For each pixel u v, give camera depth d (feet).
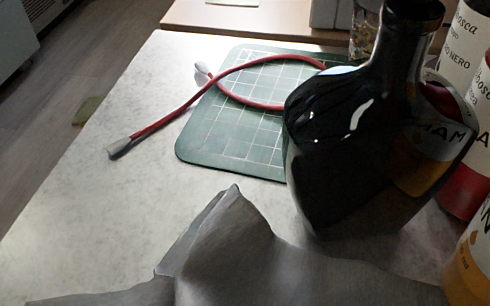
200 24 2.001
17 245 1.133
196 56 1.799
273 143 1.385
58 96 6.437
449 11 2.031
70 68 6.989
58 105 6.275
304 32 1.922
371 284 0.993
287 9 2.089
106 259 1.095
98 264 1.086
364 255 1.085
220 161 1.331
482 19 1.074
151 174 1.308
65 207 1.223
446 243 1.104
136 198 1.240
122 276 1.059
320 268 1.044
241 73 1.686
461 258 0.898
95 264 1.086
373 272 1.020
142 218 1.187
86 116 5.810
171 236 1.140
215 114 1.503
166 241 1.129
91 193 1.259
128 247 1.120
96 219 1.189
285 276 1.032
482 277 0.830
